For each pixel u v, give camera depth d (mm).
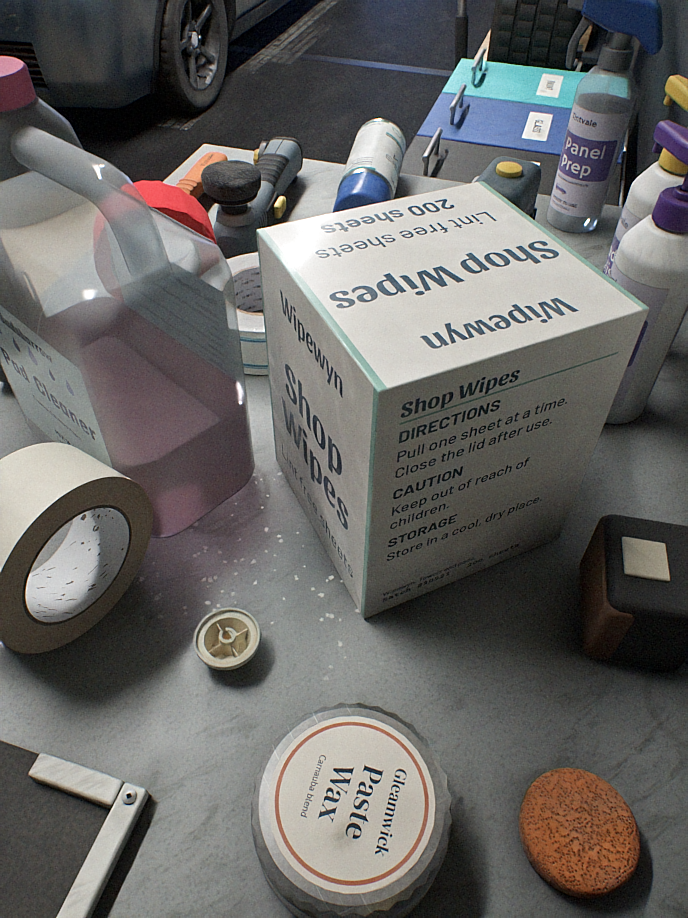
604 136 731
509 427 381
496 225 420
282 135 3171
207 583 478
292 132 3195
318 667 436
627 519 437
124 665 435
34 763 382
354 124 3268
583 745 406
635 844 351
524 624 460
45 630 414
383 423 331
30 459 399
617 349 375
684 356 658
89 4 2562
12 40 2655
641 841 371
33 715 413
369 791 343
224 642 427
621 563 414
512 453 400
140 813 374
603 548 429
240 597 470
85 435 456
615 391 404
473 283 376
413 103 3460
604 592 409
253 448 566
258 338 599
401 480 370
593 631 420
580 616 465
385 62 3872
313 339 377
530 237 411
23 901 345
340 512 432
